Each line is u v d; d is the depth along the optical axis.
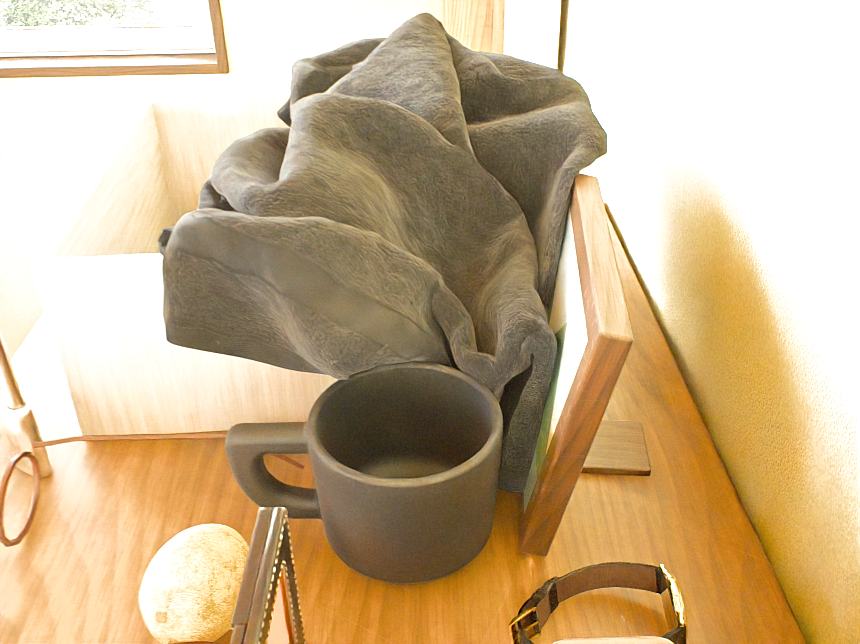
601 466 0.434
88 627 0.359
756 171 0.406
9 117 1.697
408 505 0.333
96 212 0.485
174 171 0.647
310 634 0.355
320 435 0.371
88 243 0.469
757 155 0.405
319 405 0.370
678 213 0.529
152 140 0.615
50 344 0.544
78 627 0.360
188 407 0.457
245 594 0.247
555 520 0.373
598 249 0.378
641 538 0.399
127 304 0.420
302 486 0.431
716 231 0.463
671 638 0.325
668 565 0.385
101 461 0.448
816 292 0.348
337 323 0.375
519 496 0.411
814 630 0.357
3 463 0.448
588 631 0.355
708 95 0.470
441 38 0.536
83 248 0.460
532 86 0.513
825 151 0.337
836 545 0.336
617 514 0.412
